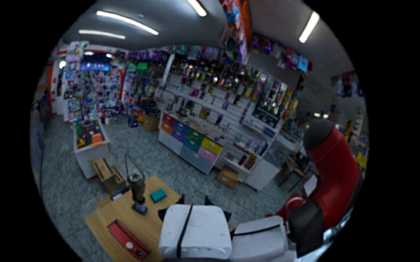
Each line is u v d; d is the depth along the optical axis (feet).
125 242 0.544
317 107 4.749
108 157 3.656
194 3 1.074
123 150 5.719
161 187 1.966
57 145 2.036
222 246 0.215
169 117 6.868
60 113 3.506
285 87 4.153
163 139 7.725
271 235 0.262
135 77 9.124
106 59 4.716
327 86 1.929
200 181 6.220
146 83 8.538
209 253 0.191
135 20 1.834
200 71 5.866
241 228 0.461
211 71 5.514
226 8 0.908
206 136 5.831
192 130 6.240
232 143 6.736
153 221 1.248
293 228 0.192
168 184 5.147
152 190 1.806
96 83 7.029
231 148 6.855
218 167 7.722
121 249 0.516
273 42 2.484
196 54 4.924
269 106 5.008
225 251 0.207
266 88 4.373
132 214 1.175
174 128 7.140
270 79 4.101
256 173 6.416
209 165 6.306
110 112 7.104
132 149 6.209
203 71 6.053
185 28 2.814
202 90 6.462
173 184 5.280
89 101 5.077
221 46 3.812
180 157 7.593
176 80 7.504
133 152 6.026
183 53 4.773
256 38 2.814
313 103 4.906
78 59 2.178
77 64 2.459
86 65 3.232
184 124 6.341
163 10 1.470
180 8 1.407
